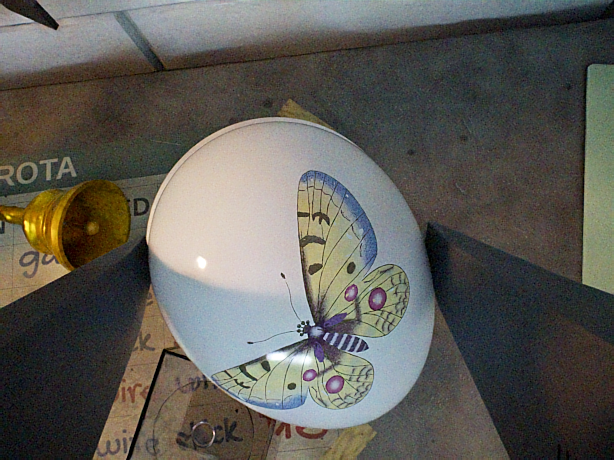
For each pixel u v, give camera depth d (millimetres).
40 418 66
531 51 357
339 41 388
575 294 68
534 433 73
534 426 72
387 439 308
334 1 339
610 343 55
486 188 338
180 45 376
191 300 85
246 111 366
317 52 373
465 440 304
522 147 342
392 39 392
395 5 348
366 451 308
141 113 373
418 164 346
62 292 75
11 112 383
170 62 399
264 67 373
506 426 81
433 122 351
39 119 380
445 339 318
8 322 66
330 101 362
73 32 348
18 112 383
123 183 361
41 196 308
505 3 356
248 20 352
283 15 350
